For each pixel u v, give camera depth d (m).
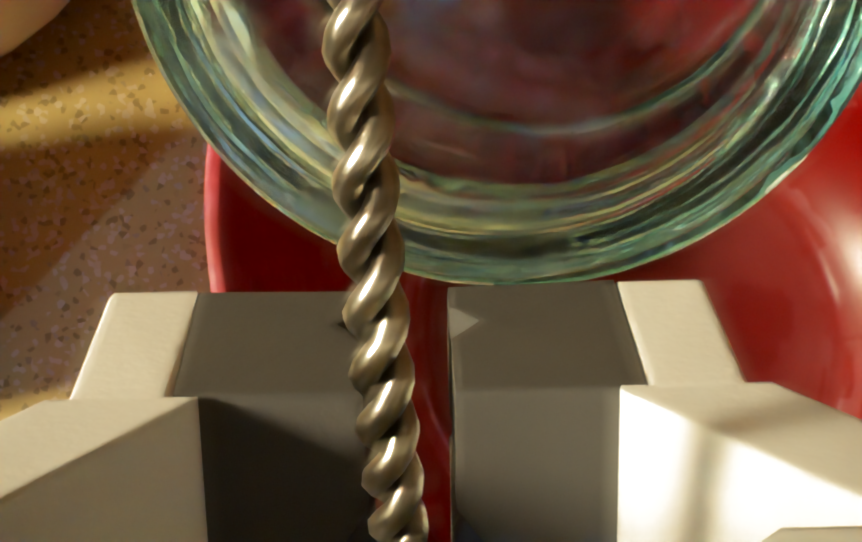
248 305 0.102
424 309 0.594
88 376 0.093
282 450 0.093
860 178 0.611
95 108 0.599
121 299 0.103
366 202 0.071
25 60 0.600
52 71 0.600
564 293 0.103
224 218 0.446
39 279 0.583
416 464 0.078
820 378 0.610
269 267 0.503
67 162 0.594
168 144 0.600
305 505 0.094
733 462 0.084
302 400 0.092
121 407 0.090
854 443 0.083
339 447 0.093
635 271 0.609
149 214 0.594
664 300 0.102
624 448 0.092
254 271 0.484
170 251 0.592
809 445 0.083
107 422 0.088
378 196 0.071
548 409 0.092
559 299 0.103
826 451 0.082
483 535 0.095
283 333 0.099
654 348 0.096
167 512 0.090
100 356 0.096
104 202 0.592
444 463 0.580
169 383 0.093
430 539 0.548
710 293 0.611
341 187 0.071
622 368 0.093
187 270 0.591
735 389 0.090
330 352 0.096
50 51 0.602
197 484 0.092
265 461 0.093
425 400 0.586
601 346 0.096
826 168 0.615
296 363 0.095
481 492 0.094
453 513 0.106
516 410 0.092
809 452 0.082
